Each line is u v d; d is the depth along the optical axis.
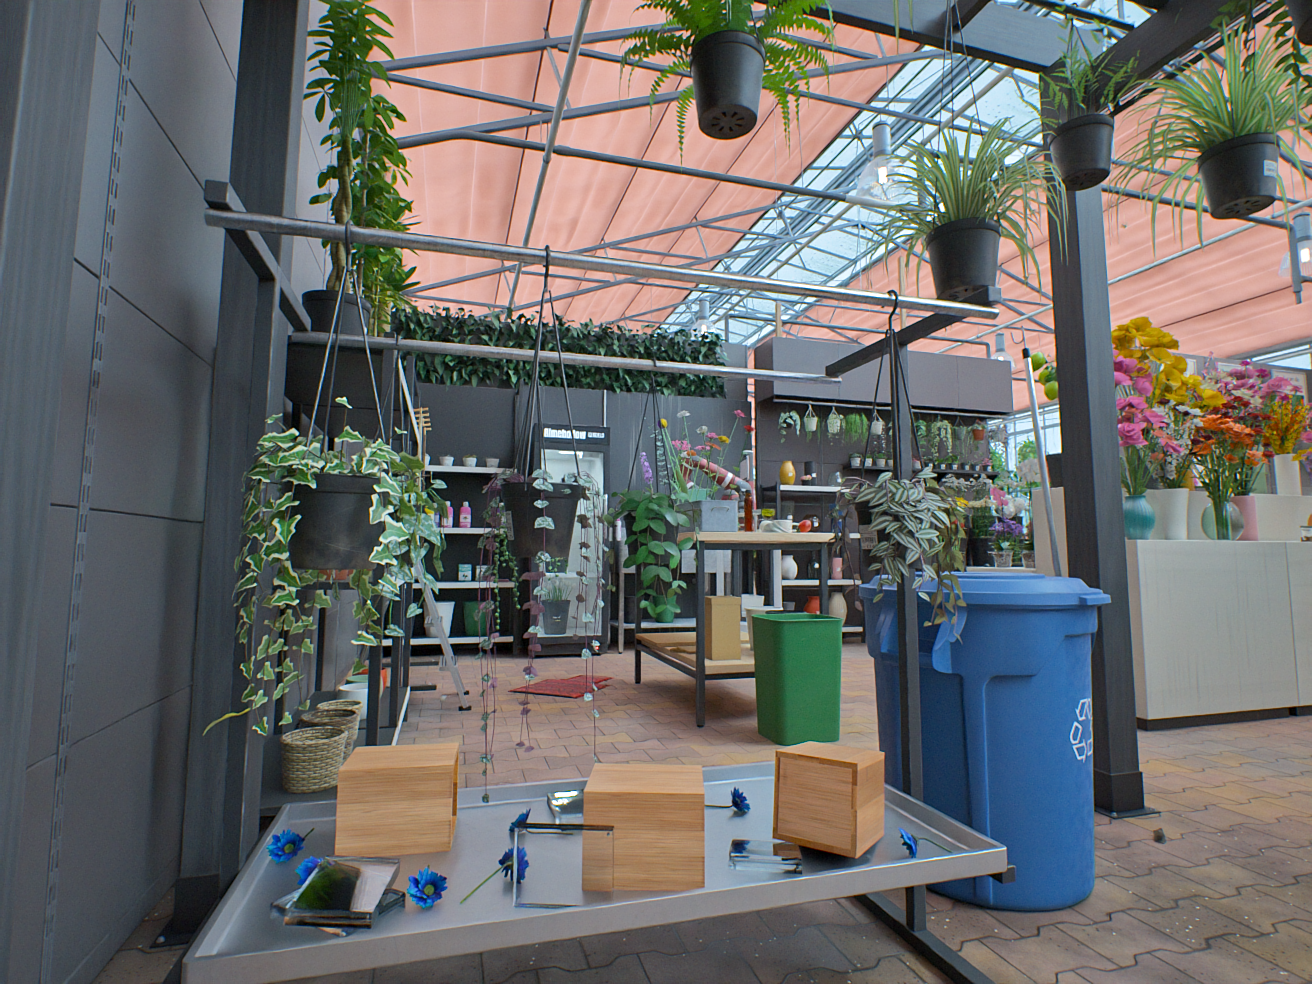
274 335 1.179
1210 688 3.205
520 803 1.466
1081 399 2.276
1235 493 3.630
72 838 1.162
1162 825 2.026
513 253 1.029
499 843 1.263
